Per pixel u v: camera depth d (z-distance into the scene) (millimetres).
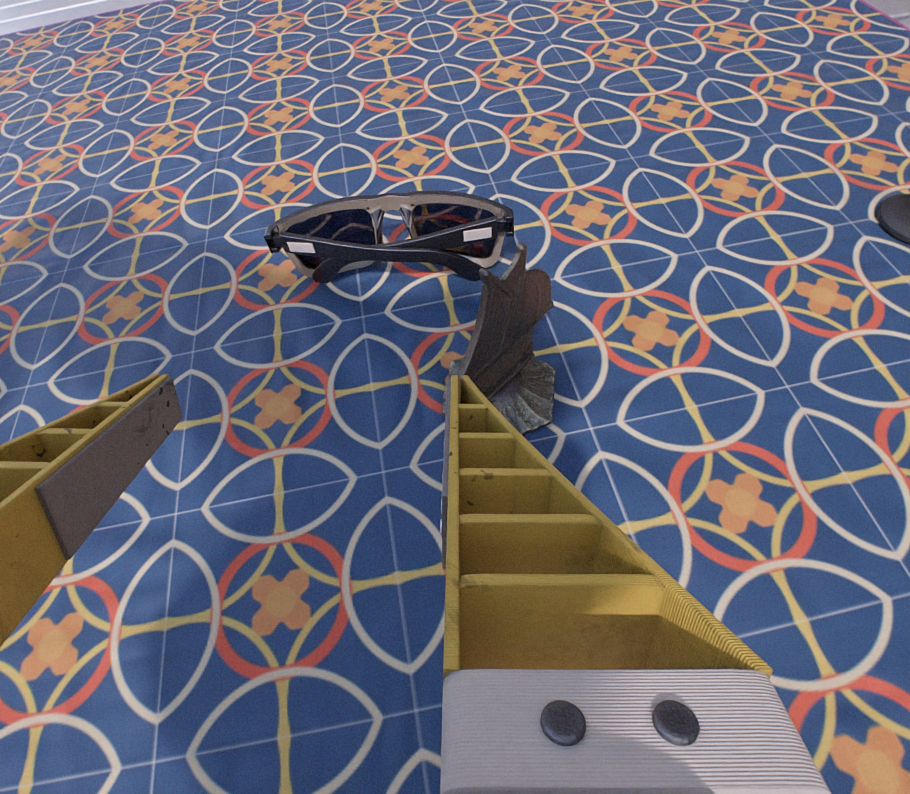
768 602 211
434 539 239
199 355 314
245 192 402
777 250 319
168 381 133
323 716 203
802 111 398
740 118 400
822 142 375
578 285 317
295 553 241
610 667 77
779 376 270
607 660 76
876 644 199
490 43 504
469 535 83
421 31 533
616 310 304
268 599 231
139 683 215
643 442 256
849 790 175
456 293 322
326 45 535
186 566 242
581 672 57
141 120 485
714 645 63
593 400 272
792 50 451
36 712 212
